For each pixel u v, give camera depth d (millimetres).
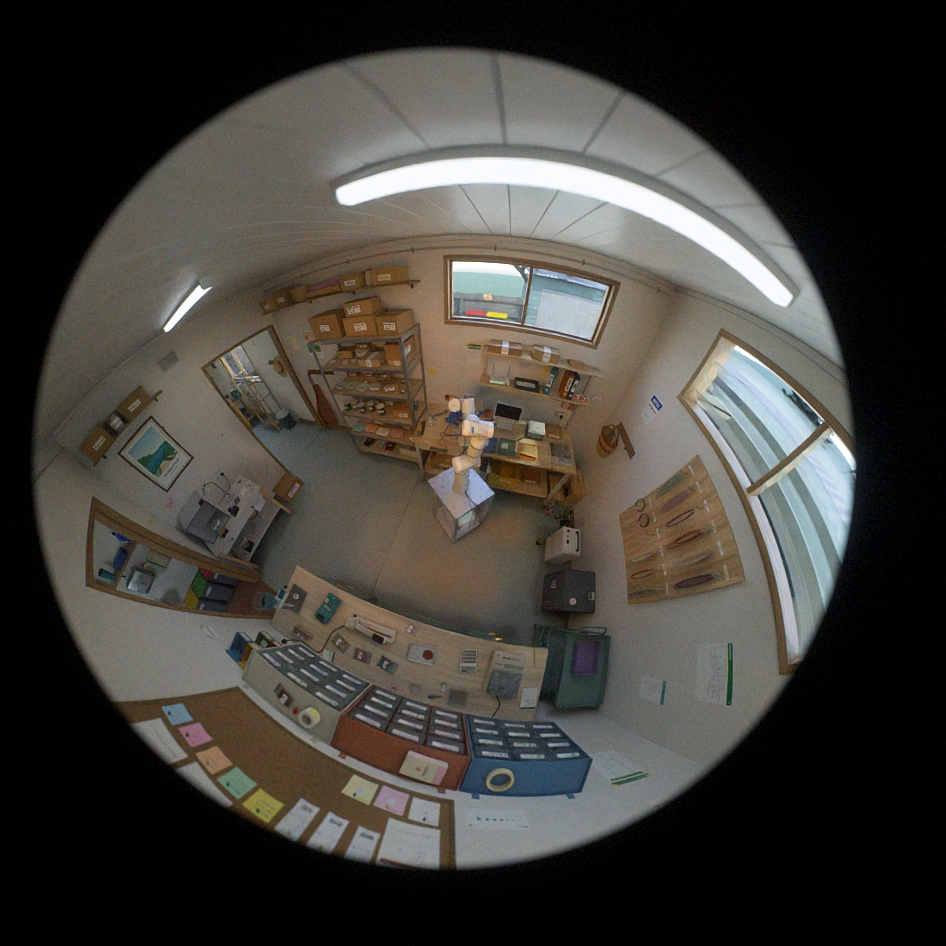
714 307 467
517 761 255
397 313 1498
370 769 227
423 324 1768
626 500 1391
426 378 2275
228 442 1834
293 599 1116
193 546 1183
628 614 933
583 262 948
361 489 2777
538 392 1773
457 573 2063
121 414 556
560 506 2395
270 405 3704
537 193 284
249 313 1606
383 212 479
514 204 398
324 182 187
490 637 1285
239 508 1738
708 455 649
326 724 339
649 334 1119
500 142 110
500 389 2118
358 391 2189
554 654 1153
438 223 729
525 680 815
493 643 993
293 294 1499
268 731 208
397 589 1954
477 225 759
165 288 228
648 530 1036
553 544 1979
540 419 2255
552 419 2198
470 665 899
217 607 1395
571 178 136
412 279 1436
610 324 1227
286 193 174
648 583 871
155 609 290
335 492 2745
